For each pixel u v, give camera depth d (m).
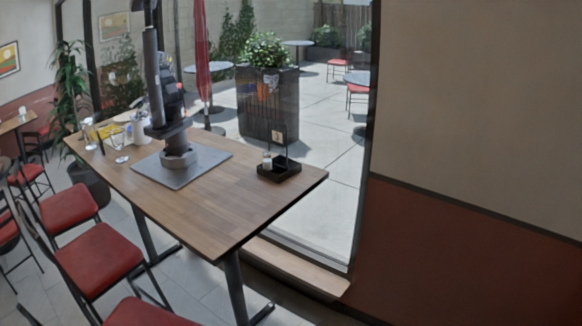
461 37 0.878
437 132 1.072
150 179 1.186
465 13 0.832
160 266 2.129
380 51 1.085
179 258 2.220
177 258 2.218
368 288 1.584
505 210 0.988
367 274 1.550
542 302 0.951
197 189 1.126
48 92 3.824
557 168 0.797
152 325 0.888
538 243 0.920
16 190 2.919
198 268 2.141
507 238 1.012
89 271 1.068
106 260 1.140
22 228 2.304
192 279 2.042
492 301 1.133
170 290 1.934
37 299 1.611
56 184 3.092
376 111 1.196
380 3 1.018
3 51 2.864
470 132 0.989
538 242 0.919
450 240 1.189
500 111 0.888
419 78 1.037
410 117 1.118
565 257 0.839
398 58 1.055
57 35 3.526
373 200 1.362
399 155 1.206
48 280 1.809
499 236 1.034
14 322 1.342
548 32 0.660
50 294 1.692
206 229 0.930
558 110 0.735
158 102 1.060
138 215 1.900
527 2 0.667
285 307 1.854
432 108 1.050
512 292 1.052
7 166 1.933
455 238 1.171
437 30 0.921
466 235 1.133
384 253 1.433
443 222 1.184
